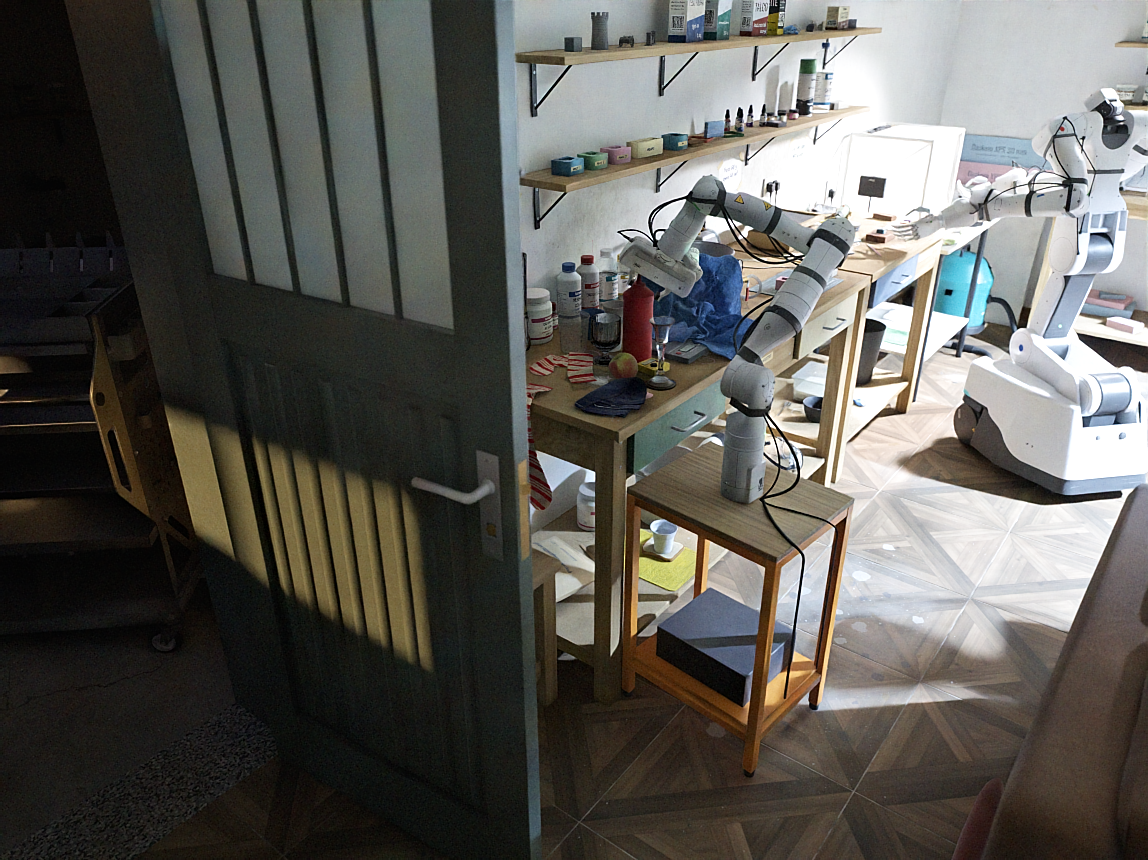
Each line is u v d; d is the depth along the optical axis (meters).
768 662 2.011
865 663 2.537
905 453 3.679
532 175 2.335
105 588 2.650
